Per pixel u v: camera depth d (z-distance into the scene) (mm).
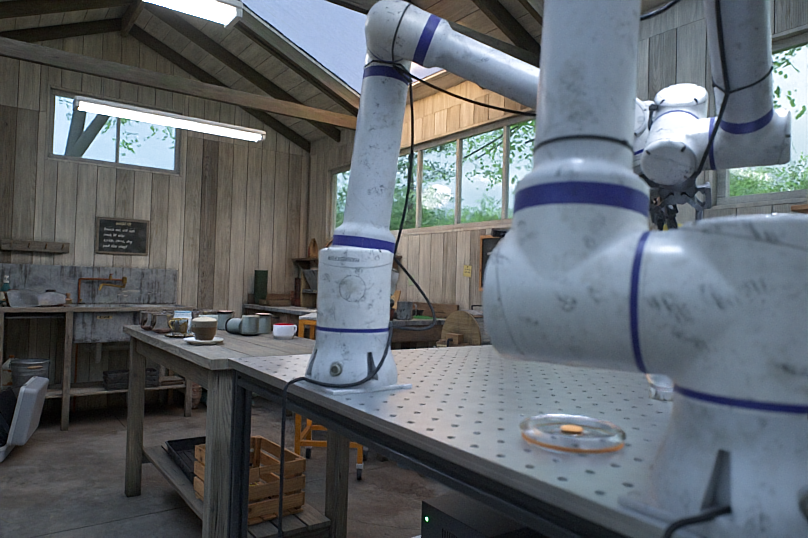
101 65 3619
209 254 5229
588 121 655
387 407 1031
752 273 515
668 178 1124
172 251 5039
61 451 3544
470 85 3906
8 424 3318
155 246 4956
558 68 684
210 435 1864
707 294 536
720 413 530
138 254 4863
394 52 1321
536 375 1455
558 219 630
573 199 626
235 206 5373
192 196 5141
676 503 545
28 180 4415
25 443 3689
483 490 766
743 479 505
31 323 4423
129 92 4838
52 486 2957
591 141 651
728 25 867
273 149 5598
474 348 2040
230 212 5345
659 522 553
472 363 1646
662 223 1485
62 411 4010
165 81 3845
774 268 507
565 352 635
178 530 2485
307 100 5012
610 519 589
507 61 1293
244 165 5426
